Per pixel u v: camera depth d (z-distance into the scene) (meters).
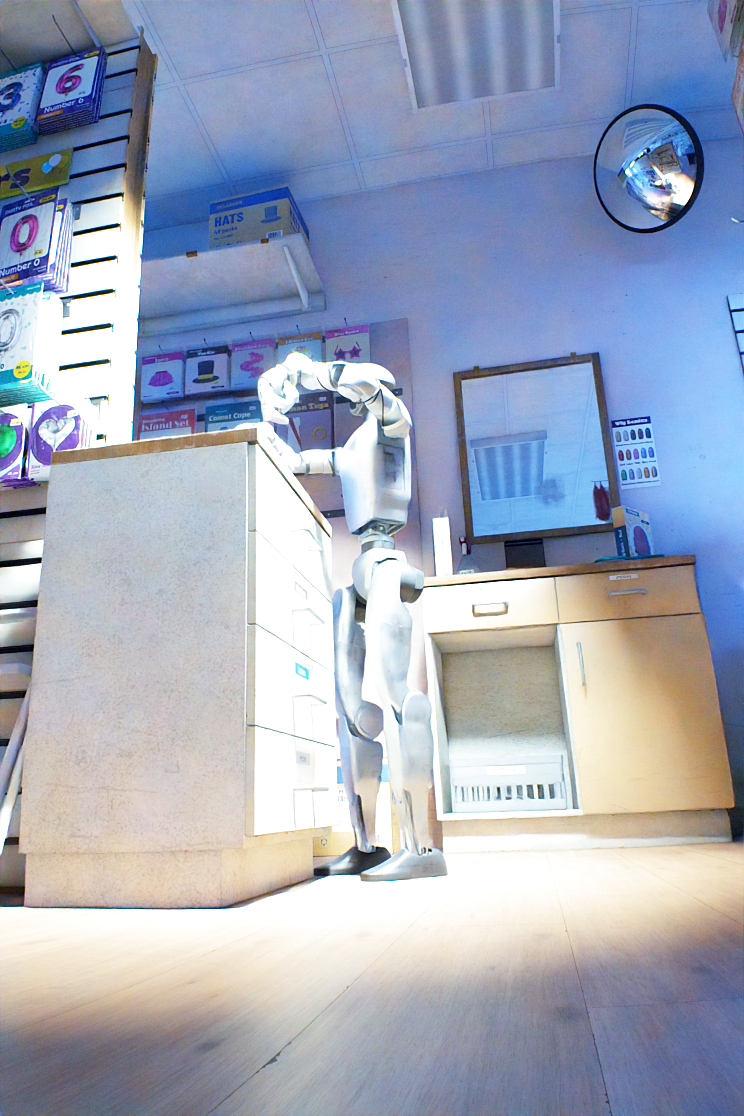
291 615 1.637
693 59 3.098
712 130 3.476
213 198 3.820
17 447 1.818
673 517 3.067
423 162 3.654
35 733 1.429
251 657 1.393
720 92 3.260
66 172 2.140
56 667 1.460
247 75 3.161
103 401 1.896
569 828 2.514
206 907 1.291
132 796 1.360
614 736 2.511
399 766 1.757
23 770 1.450
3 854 1.614
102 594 1.485
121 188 2.088
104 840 1.347
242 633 1.407
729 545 2.994
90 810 1.367
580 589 2.667
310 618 1.788
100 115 2.193
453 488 3.281
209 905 1.291
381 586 1.865
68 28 2.208
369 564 1.985
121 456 1.568
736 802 2.733
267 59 3.092
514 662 3.013
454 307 3.532
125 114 2.172
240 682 1.381
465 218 3.658
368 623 1.864
